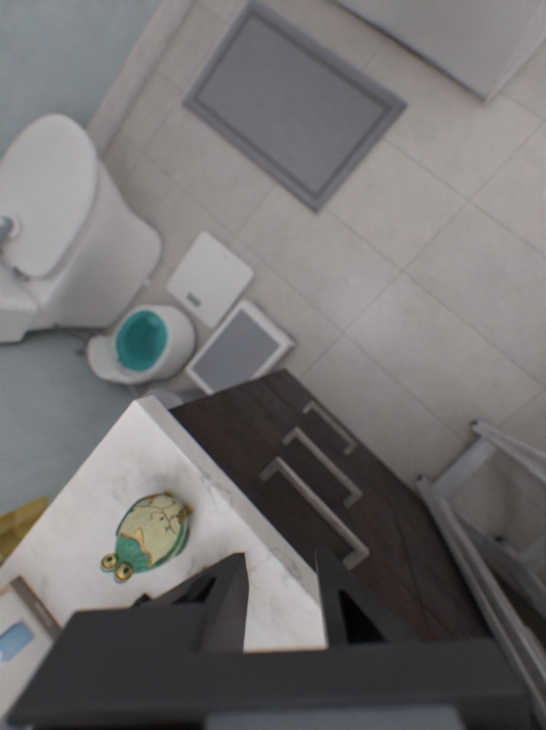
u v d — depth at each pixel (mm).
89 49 1041
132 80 1192
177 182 1214
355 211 1034
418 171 976
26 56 943
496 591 532
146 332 1226
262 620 264
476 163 931
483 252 937
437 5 781
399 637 73
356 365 1058
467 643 50
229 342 1037
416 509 788
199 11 1153
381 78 992
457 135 941
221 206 1167
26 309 865
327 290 1072
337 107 1026
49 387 930
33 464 718
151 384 1293
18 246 852
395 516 629
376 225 1018
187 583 84
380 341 1032
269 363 1004
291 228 1097
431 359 992
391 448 1039
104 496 305
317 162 1053
